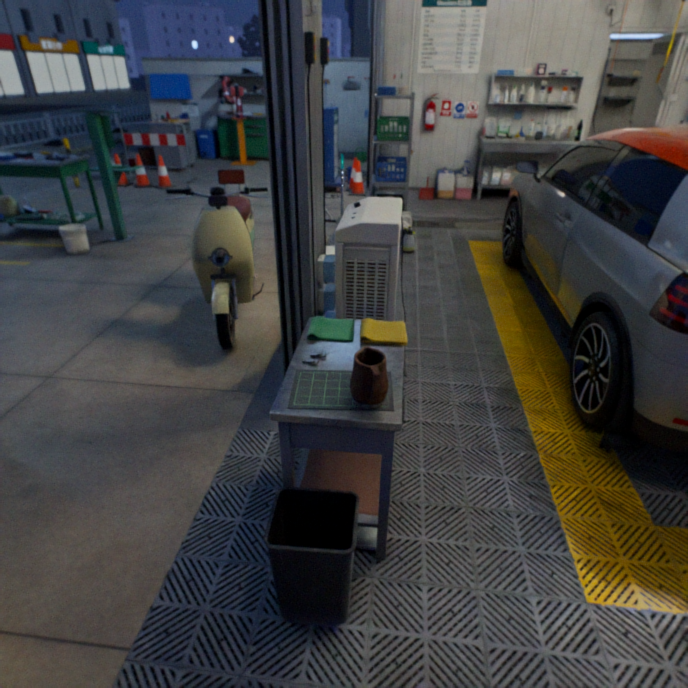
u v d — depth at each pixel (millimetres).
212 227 3207
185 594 1795
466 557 1935
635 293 2191
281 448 1690
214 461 2403
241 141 9866
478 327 3678
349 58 9648
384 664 1585
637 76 9071
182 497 2200
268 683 1535
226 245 3230
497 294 4228
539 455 2452
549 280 3474
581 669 1574
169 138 8189
